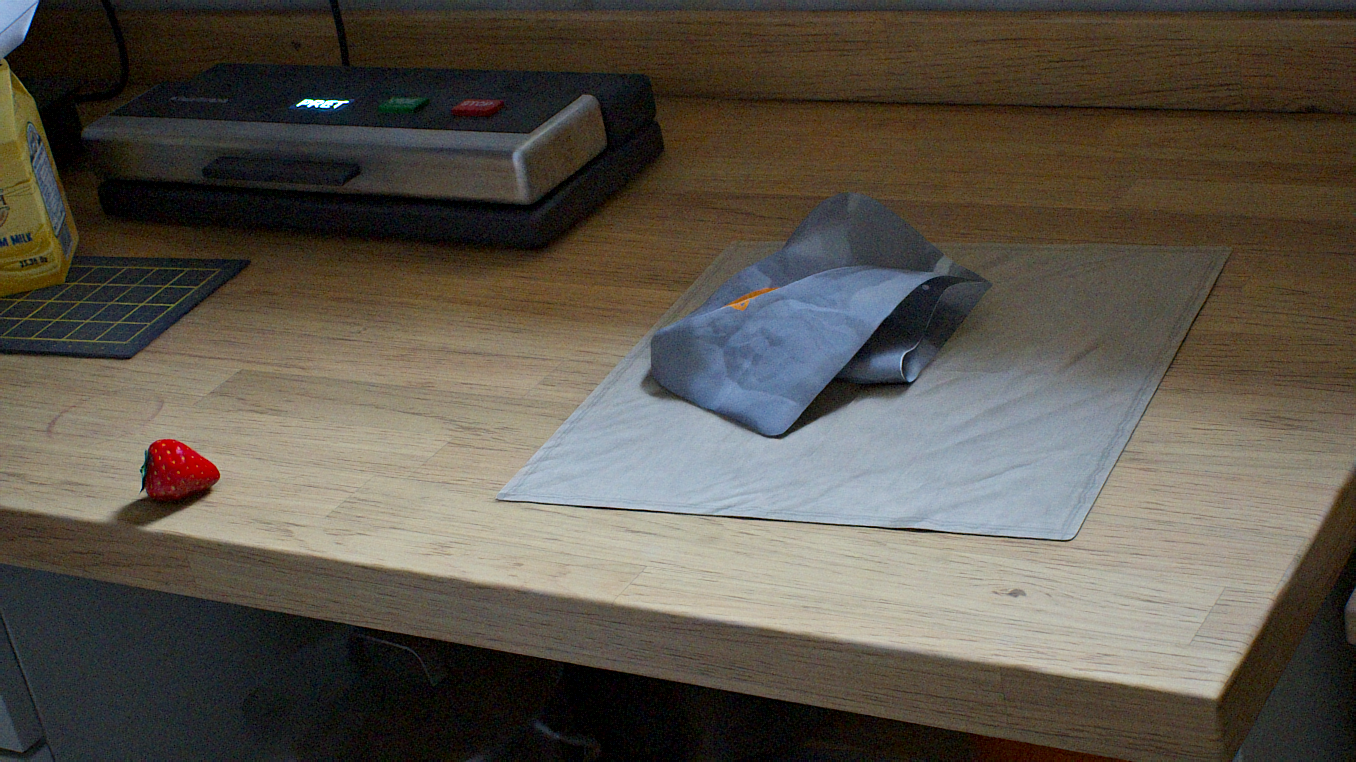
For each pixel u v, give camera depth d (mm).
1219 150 1431
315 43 1842
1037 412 1189
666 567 1127
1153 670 980
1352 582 1135
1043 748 1441
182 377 1428
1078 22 1503
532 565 1152
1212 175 1401
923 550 1096
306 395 1372
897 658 1032
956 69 1564
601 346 1355
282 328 1464
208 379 1418
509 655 1495
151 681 1565
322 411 1349
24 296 1586
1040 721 1008
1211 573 1035
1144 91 1503
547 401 1306
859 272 1276
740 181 1533
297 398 1371
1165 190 1395
